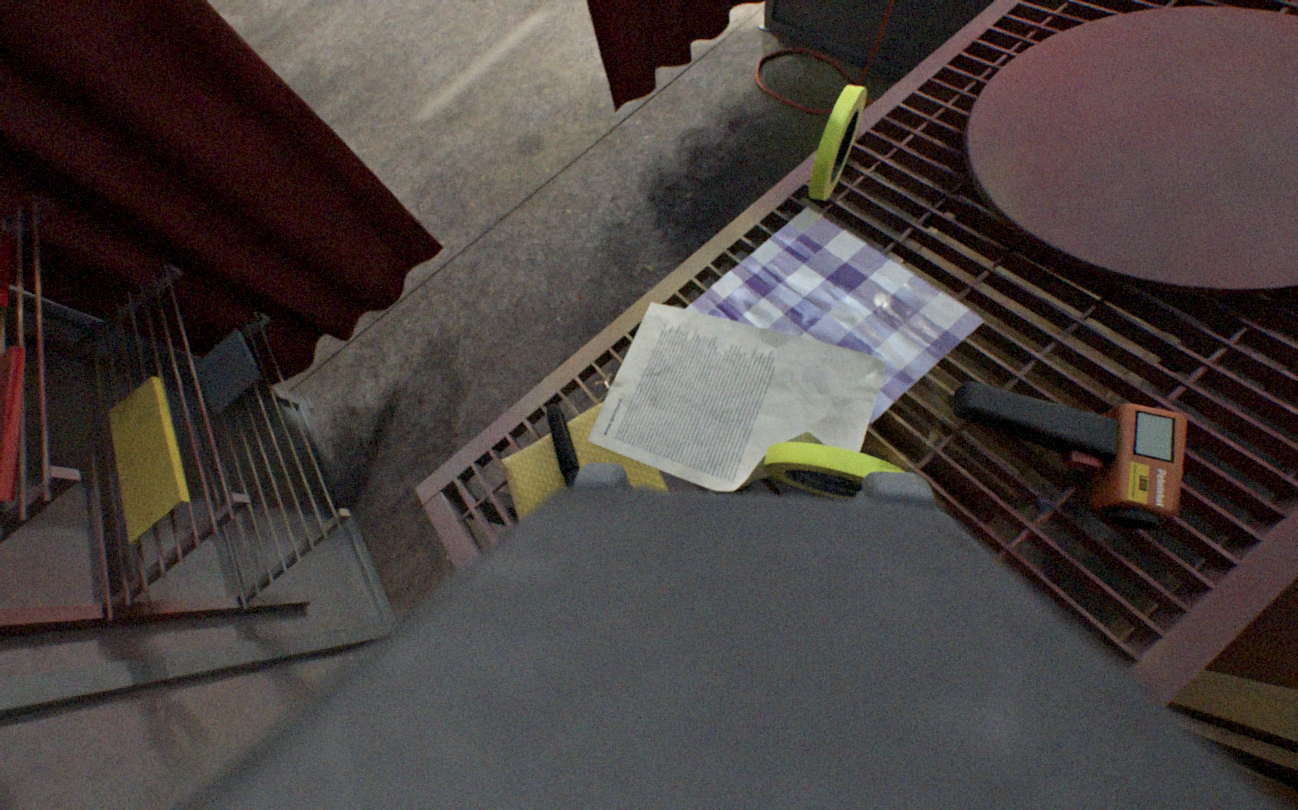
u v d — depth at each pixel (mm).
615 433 551
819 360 518
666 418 541
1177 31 519
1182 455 374
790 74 1865
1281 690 531
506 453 1550
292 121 1227
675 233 1713
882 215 583
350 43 2938
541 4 2535
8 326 1031
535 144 2107
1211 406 420
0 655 694
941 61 637
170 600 914
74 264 1138
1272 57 480
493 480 1525
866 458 359
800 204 606
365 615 1358
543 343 1680
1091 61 533
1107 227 459
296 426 1730
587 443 556
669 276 619
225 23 1040
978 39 641
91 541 900
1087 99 516
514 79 2338
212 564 1074
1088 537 405
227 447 1368
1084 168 487
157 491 855
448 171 2196
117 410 973
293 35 3199
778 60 1912
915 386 969
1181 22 522
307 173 1362
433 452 1626
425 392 1734
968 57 626
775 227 1612
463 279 1904
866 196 585
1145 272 435
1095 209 469
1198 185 452
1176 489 366
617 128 2007
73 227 1103
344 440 1748
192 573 1020
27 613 727
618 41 1637
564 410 1555
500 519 743
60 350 1118
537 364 1652
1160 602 387
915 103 636
